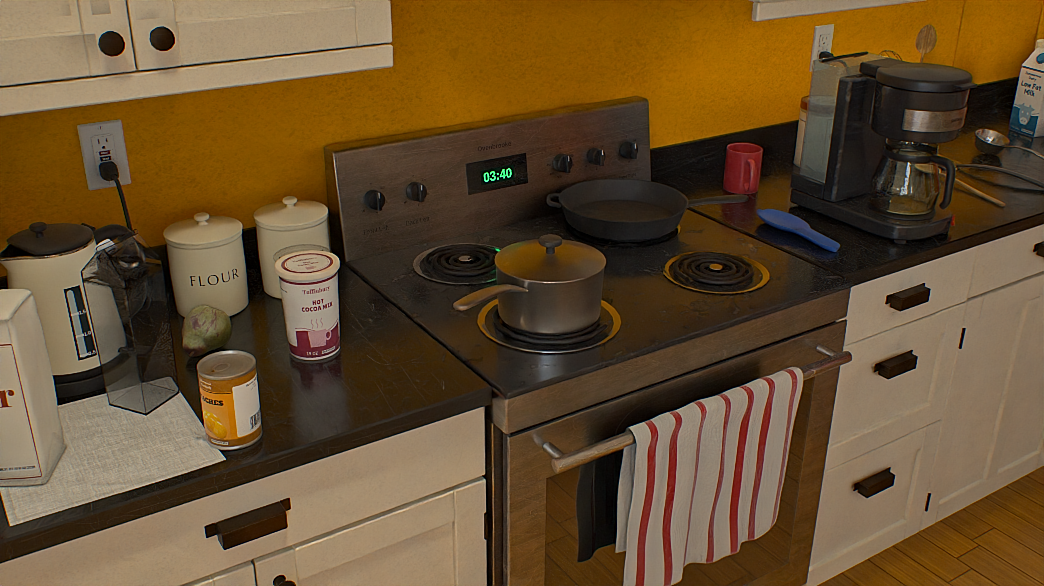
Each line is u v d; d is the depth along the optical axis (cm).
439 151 199.4
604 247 201.1
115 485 127.7
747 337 175.7
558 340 162.1
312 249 175.3
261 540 140.7
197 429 139.6
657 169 239.4
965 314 222.4
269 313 173.2
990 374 240.4
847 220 211.0
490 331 167.4
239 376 131.5
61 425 140.4
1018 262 226.9
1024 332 240.0
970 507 273.0
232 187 184.9
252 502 137.6
